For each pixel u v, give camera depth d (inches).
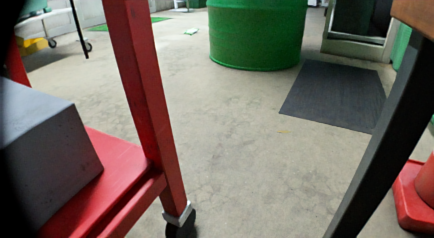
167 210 13.43
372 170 8.79
